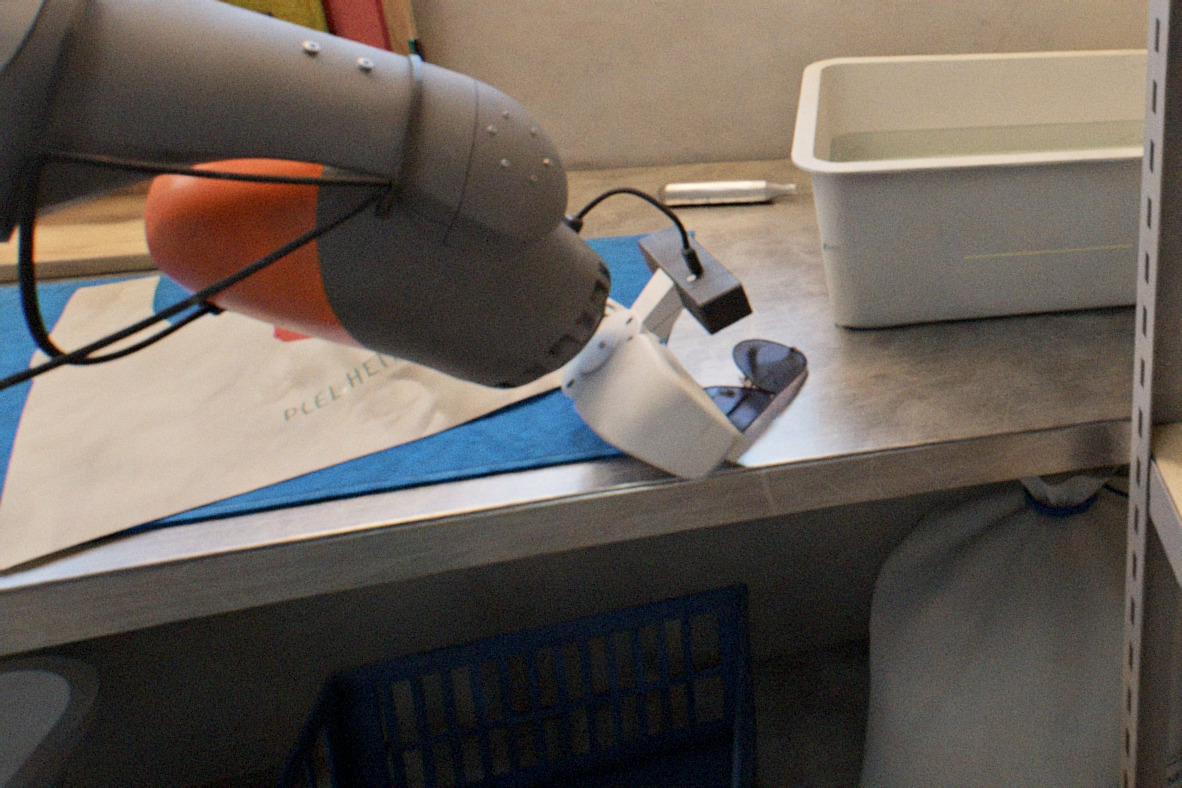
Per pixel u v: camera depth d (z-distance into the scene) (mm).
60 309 969
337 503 749
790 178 1272
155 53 510
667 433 684
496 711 1482
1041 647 1115
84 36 494
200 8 539
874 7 1300
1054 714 1099
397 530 735
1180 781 1177
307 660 1395
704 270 749
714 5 1254
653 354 699
